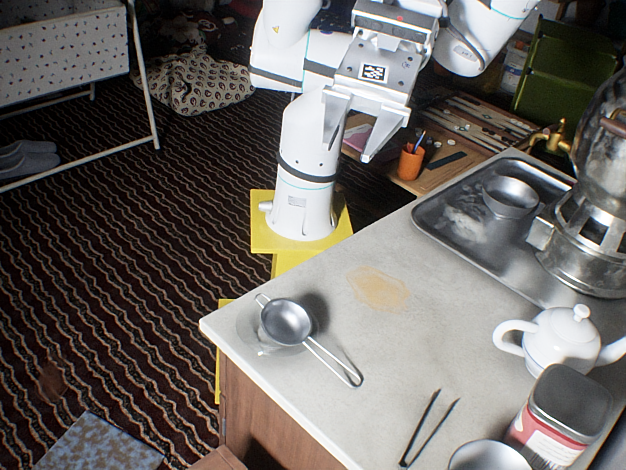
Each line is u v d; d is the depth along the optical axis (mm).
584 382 596
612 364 763
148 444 1255
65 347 1444
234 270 1756
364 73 591
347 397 681
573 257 870
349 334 764
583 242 851
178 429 1297
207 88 2523
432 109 2140
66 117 2437
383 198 2165
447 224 988
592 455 640
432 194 1067
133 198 1999
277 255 1237
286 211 1159
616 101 733
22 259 1688
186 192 2061
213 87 2542
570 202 947
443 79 3264
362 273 866
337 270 865
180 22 3081
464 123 2075
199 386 1402
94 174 2096
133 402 1340
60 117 2433
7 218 1837
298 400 671
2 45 1618
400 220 987
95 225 1857
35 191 1975
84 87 2690
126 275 1686
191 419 1323
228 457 727
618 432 757
